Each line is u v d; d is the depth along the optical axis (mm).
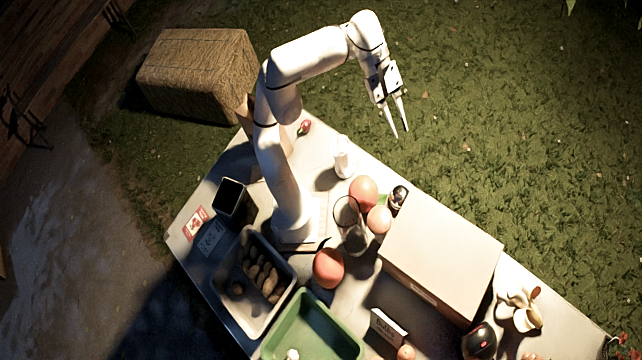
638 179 1601
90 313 2221
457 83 2204
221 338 1918
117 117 3034
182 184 2460
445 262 965
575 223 1640
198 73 2359
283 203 1102
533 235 1691
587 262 1541
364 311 1087
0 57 2878
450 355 963
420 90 2256
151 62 2604
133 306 2153
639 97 1786
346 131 2273
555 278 1569
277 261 1206
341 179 1302
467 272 936
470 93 2148
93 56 3718
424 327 1018
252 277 1155
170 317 2053
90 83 3473
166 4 3639
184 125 2707
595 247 1555
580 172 1738
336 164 1329
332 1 2852
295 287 1178
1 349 2321
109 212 2563
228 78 2356
